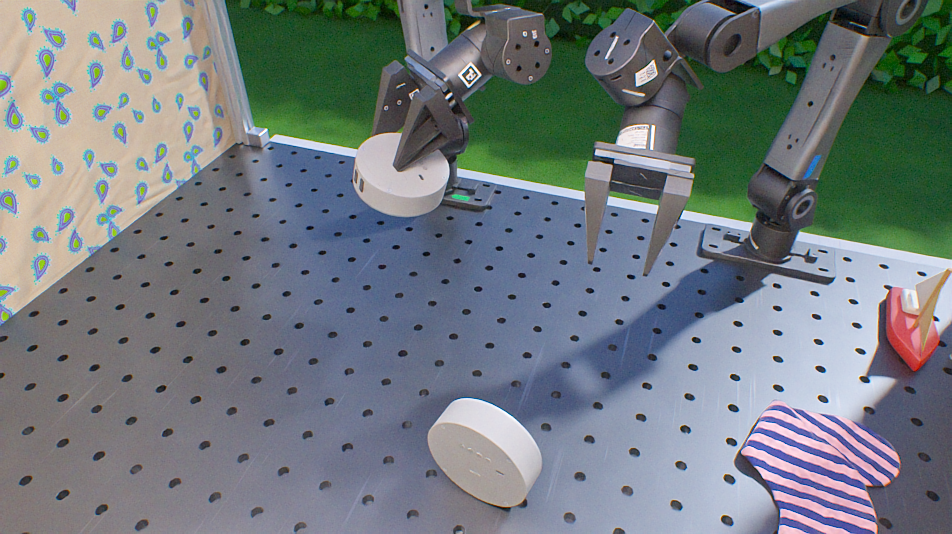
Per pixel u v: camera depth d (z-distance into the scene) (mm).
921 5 749
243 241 1016
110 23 935
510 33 684
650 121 664
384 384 809
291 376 805
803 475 693
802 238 1032
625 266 972
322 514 664
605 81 637
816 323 880
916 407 771
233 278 948
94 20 909
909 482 694
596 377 805
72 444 728
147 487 687
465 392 786
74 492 682
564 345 847
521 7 4112
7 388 789
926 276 956
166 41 1040
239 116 1212
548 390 789
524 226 1049
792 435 719
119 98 977
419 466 707
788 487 682
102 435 737
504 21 683
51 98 873
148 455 717
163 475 698
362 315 889
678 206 638
